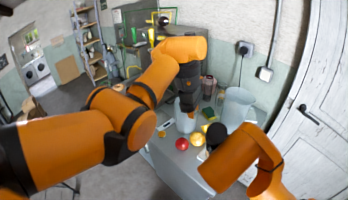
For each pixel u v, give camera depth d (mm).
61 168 112
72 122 150
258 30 573
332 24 198
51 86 3058
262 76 650
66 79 3043
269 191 155
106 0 1589
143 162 1451
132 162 1449
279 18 436
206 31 784
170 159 578
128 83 1021
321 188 433
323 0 172
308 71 411
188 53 342
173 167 688
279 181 155
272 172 164
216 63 901
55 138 114
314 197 487
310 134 493
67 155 121
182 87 416
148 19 1156
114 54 2259
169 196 1149
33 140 88
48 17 1933
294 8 350
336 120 332
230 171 178
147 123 222
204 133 676
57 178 107
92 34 2917
